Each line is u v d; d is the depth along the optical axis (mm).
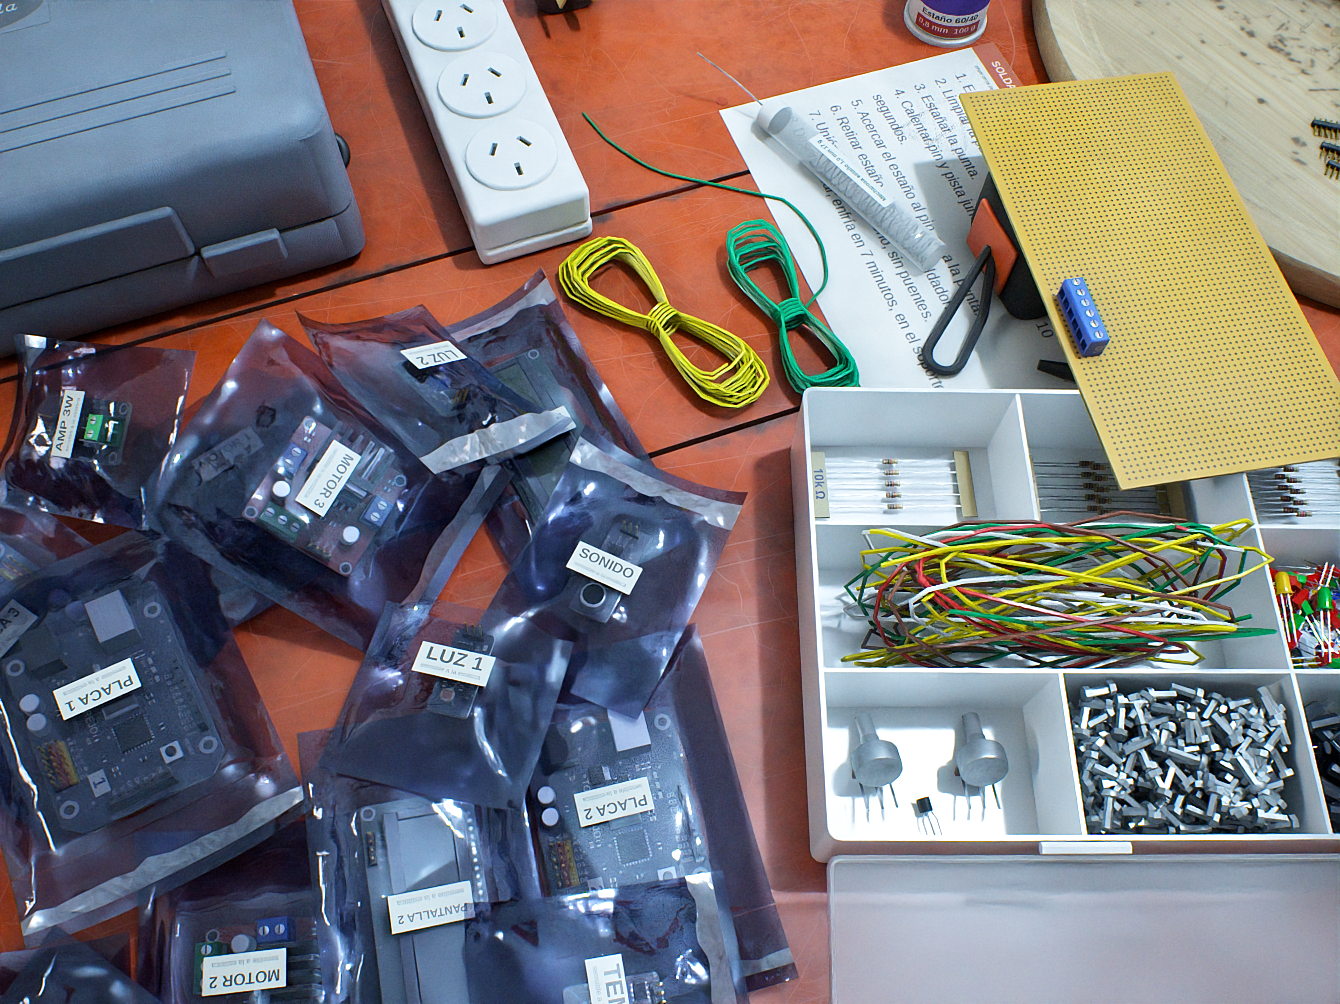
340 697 414
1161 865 392
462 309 491
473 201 478
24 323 457
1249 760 369
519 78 506
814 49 564
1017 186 471
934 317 492
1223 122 520
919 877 389
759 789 401
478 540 442
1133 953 379
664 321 475
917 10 561
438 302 492
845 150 534
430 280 497
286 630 425
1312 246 489
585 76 553
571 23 570
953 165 531
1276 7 556
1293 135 518
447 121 497
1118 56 538
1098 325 426
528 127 493
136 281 459
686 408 470
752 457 461
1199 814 364
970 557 373
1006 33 572
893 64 560
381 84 549
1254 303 444
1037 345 487
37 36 443
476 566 437
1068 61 537
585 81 552
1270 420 419
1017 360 483
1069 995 373
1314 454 413
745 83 553
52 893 381
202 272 468
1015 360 483
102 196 418
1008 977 375
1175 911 385
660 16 573
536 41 564
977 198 522
